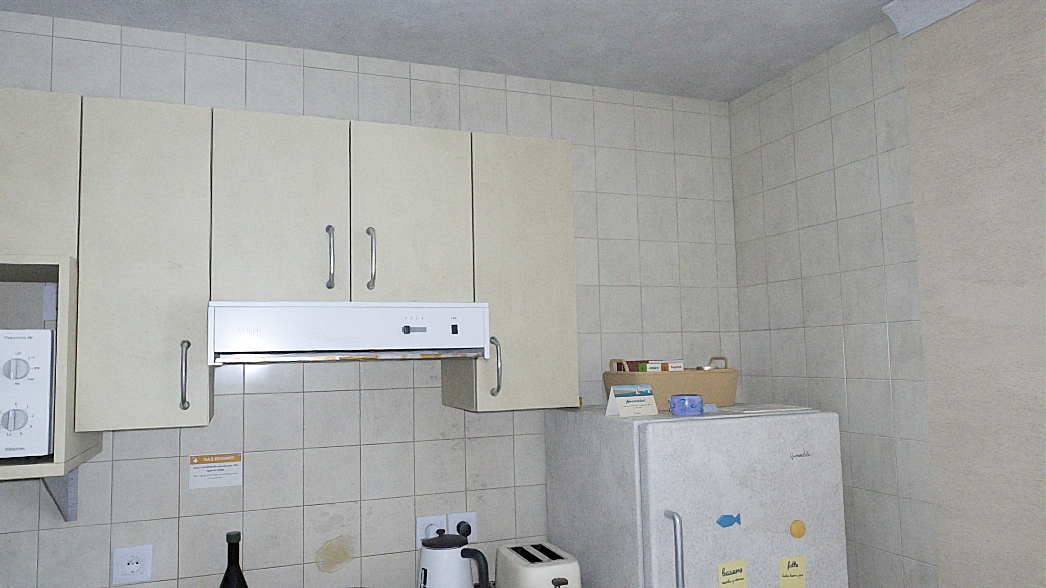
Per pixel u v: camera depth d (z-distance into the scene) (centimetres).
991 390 161.4
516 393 177.8
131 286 149.3
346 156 167.5
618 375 195.7
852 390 198.1
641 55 208.3
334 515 191.9
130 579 172.9
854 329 197.6
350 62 203.2
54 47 177.2
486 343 164.3
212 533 181.0
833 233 204.9
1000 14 160.0
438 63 210.8
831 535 173.0
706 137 245.0
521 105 221.2
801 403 216.2
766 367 230.8
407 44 197.6
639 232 232.6
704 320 238.8
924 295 177.4
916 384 179.3
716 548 161.2
